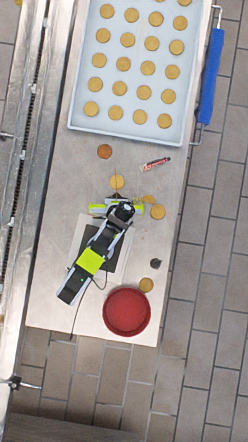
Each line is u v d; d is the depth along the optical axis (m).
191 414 4.057
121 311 3.170
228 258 4.079
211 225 4.084
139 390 4.061
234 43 4.110
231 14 4.115
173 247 4.081
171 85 3.194
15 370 3.252
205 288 4.075
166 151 3.192
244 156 4.094
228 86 4.104
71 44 3.204
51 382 4.062
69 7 3.208
